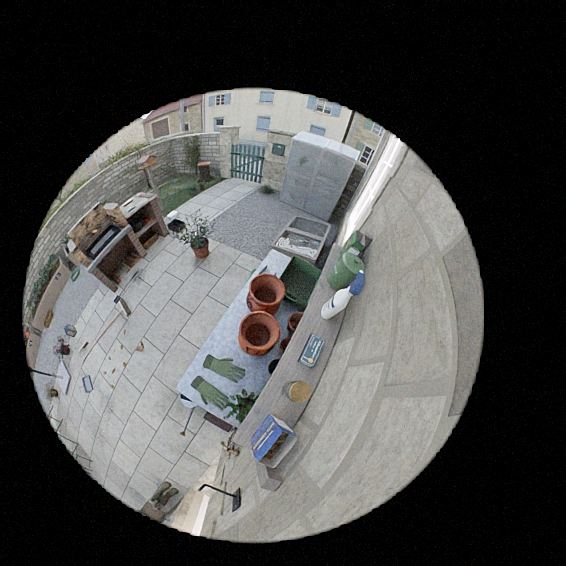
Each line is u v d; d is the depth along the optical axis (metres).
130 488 0.849
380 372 0.285
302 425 0.465
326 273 0.753
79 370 1.464
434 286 0.193
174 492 1.000
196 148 2.590
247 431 0.485
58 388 1.197
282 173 2.769
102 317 1.830
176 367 1.725
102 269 1.853
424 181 0.188
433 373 0.136
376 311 0.429
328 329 0.647
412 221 0.311
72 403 1.206
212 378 0.904
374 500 0.062
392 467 0.096
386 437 0.157
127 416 1.397
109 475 0.838
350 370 0.415
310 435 0.383
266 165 2.714
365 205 1.234
